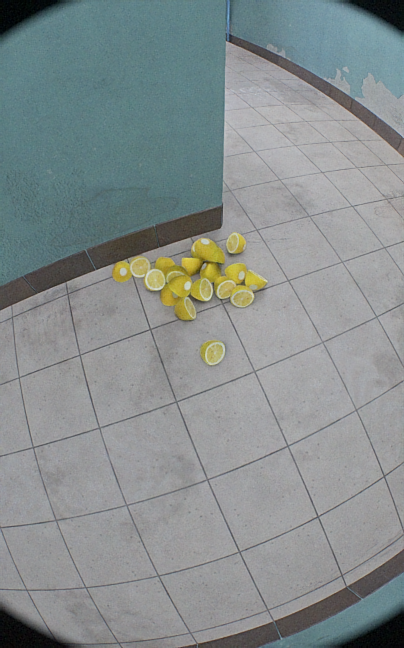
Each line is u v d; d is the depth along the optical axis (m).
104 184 0.646
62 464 0.661
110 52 0.371
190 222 0.871
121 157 0.600
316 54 1.284
